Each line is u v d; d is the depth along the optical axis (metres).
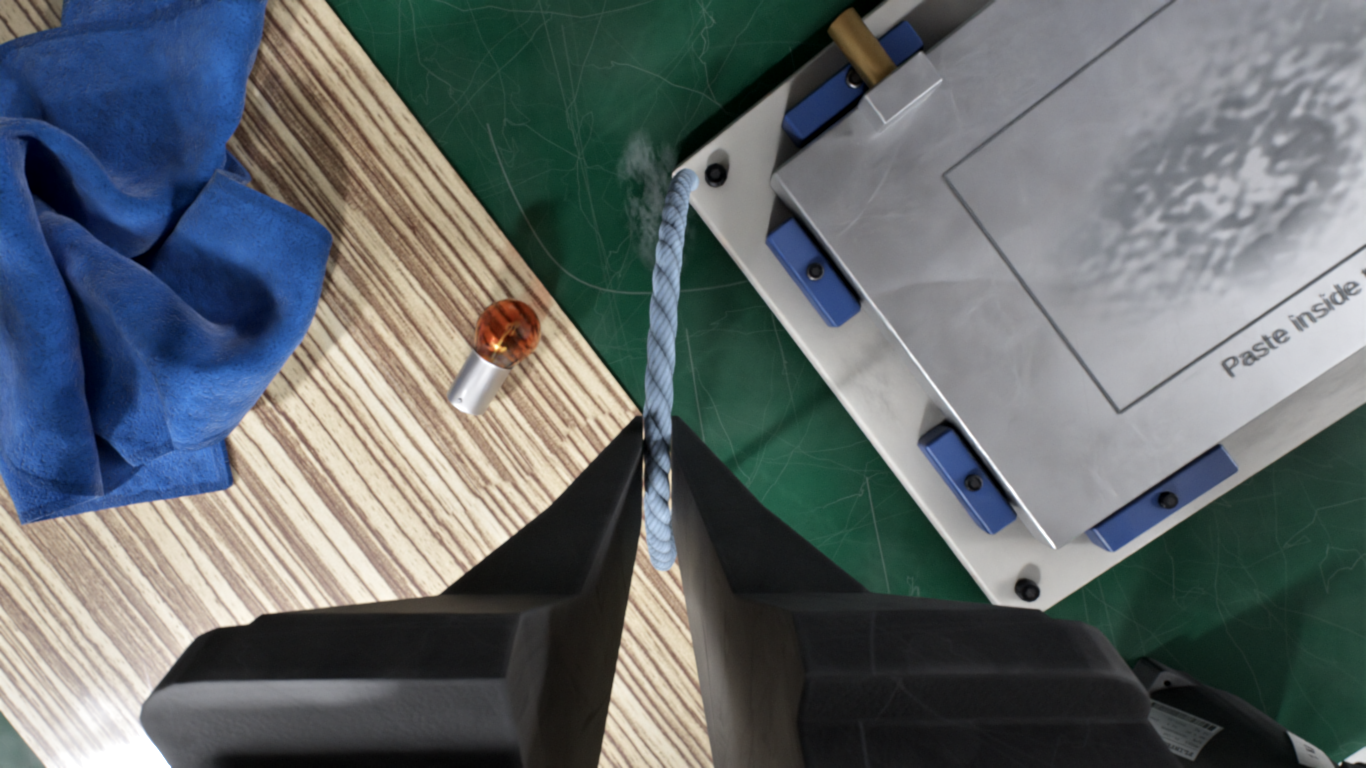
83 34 0.226
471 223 0.230
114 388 0.236
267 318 0.223
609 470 0.101
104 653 0.255
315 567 0.245
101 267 0.212
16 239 0.202
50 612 0.255
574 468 0.235
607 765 0.244
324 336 0.237
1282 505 0.219
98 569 0.252
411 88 0.229
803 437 0.229
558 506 0.090
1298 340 0.194
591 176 0.227
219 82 0.221
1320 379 0.207
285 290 0.221
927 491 0.219
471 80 0.227
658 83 0.222
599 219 0.228
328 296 0.236
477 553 0.240
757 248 0.217
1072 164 0.194
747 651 0.067
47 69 0.224
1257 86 0.189
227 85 0.221
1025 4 0.192
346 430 0.240
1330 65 0.187
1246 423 0.197
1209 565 0.222
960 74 0.194
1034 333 0.199
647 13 0.221
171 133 0.228
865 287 0.202
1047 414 0.201
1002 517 0.207
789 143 0.213
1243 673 0.225
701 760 0.241
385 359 0.237
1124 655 0.227
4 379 0.224
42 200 0.227
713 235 0.225
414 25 0.227
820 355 0.218
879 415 0.218
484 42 0.225
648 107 0.223
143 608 0.252
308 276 0.221
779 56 0.219
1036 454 0.202
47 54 0.225
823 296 0.206
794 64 0.219
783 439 0.229
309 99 0.231
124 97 0.227
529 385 0.233
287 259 0.219
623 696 0.241
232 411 0.222
